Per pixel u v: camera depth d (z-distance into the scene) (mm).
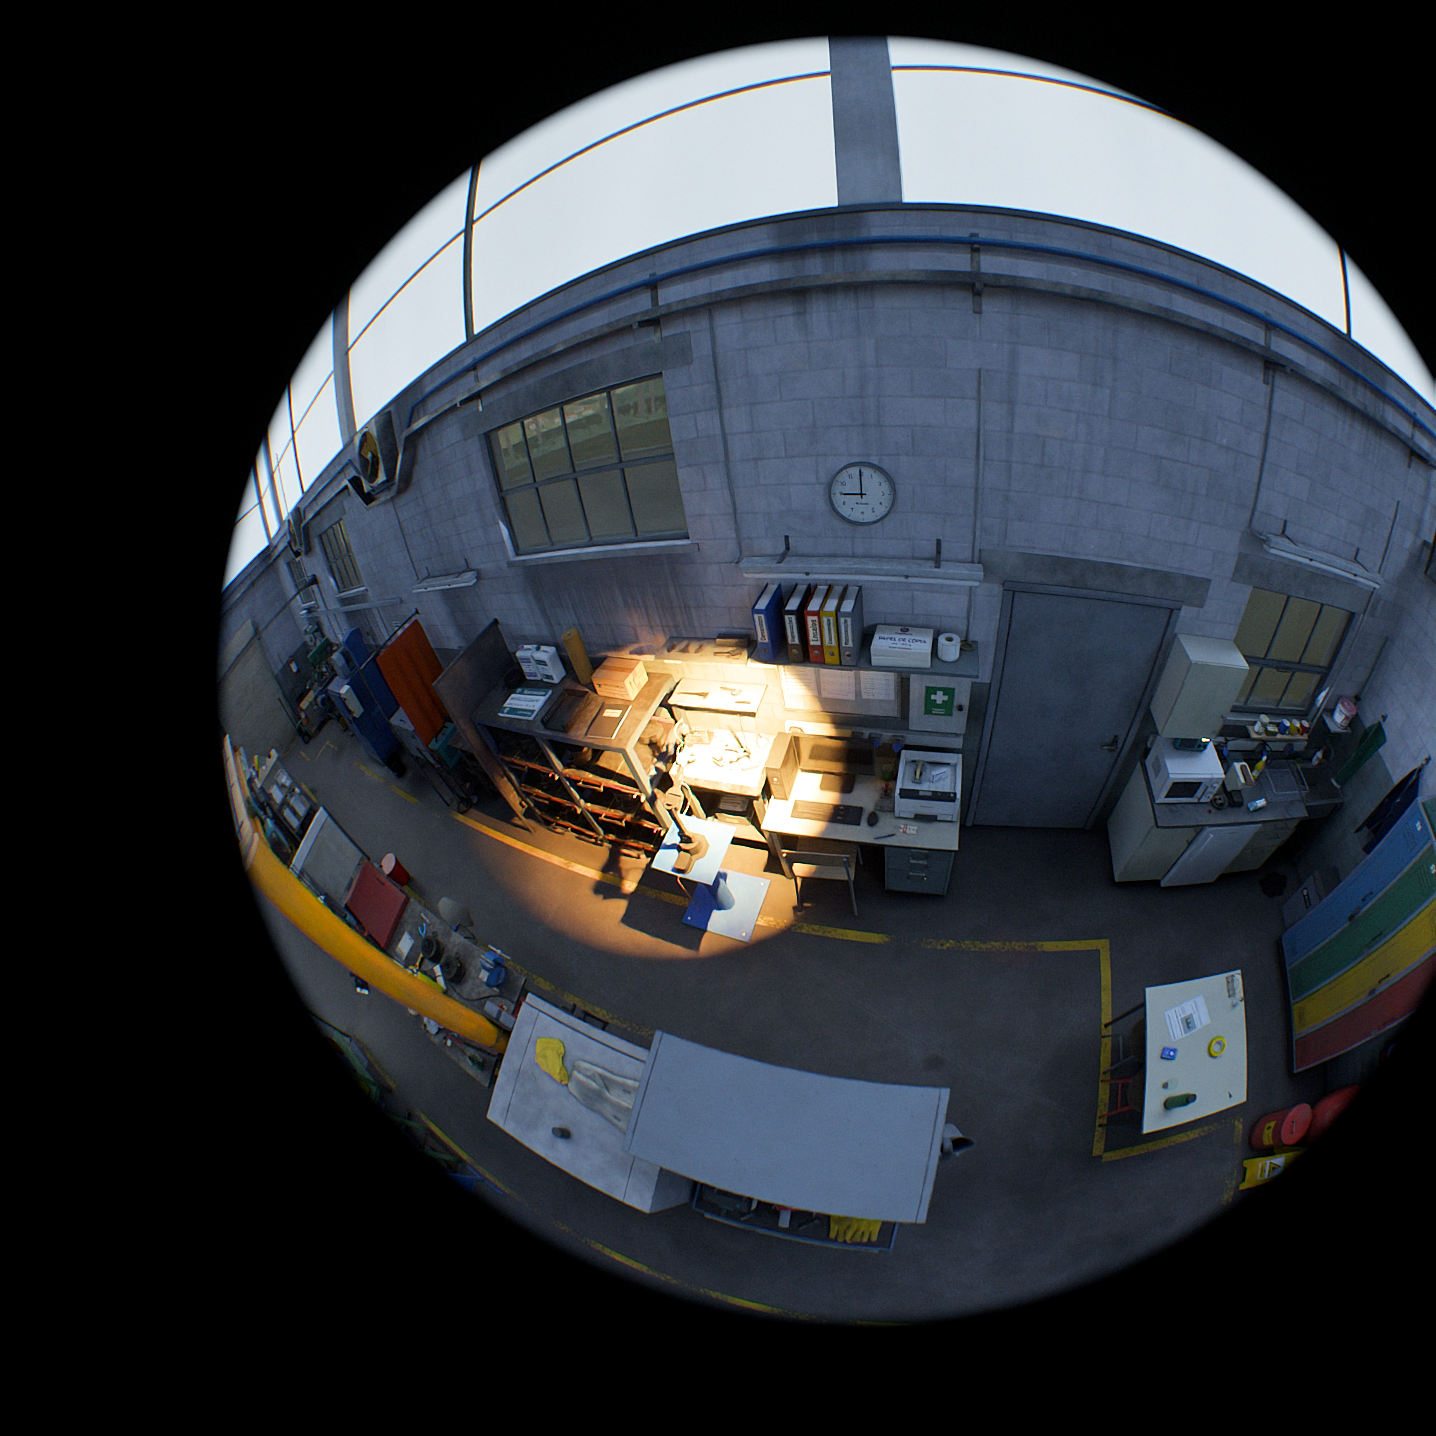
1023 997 2629
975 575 2258
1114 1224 1035
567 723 2770
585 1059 1255
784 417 2061
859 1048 2446
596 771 3064
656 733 3238
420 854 3294
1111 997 2500
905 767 3055
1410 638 1664
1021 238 1313
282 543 3119
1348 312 815
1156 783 2731
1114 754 3070
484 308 1653
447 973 1708
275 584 3676
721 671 3146
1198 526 1992
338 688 3437
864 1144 777
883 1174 701
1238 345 1245
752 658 2656
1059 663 2693
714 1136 773
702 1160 705
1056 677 2758
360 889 1967
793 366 1890
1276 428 1506
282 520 2895
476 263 1384
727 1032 2512
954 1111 2042
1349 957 1447
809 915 3236
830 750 3038
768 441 2149
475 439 2193
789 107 937
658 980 2773
